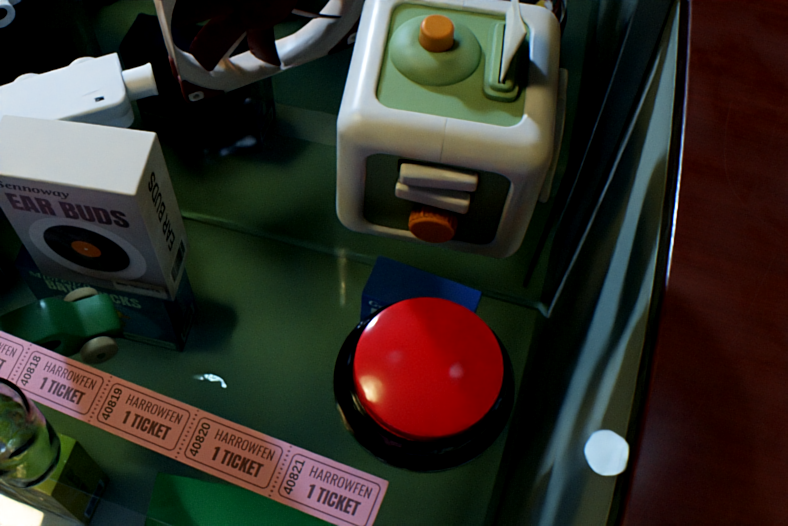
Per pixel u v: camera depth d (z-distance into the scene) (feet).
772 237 1.309
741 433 1.193
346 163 1.367
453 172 1.274
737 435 1.194
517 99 1.232
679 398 1.253
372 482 1.352
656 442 1.236
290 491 1.385
